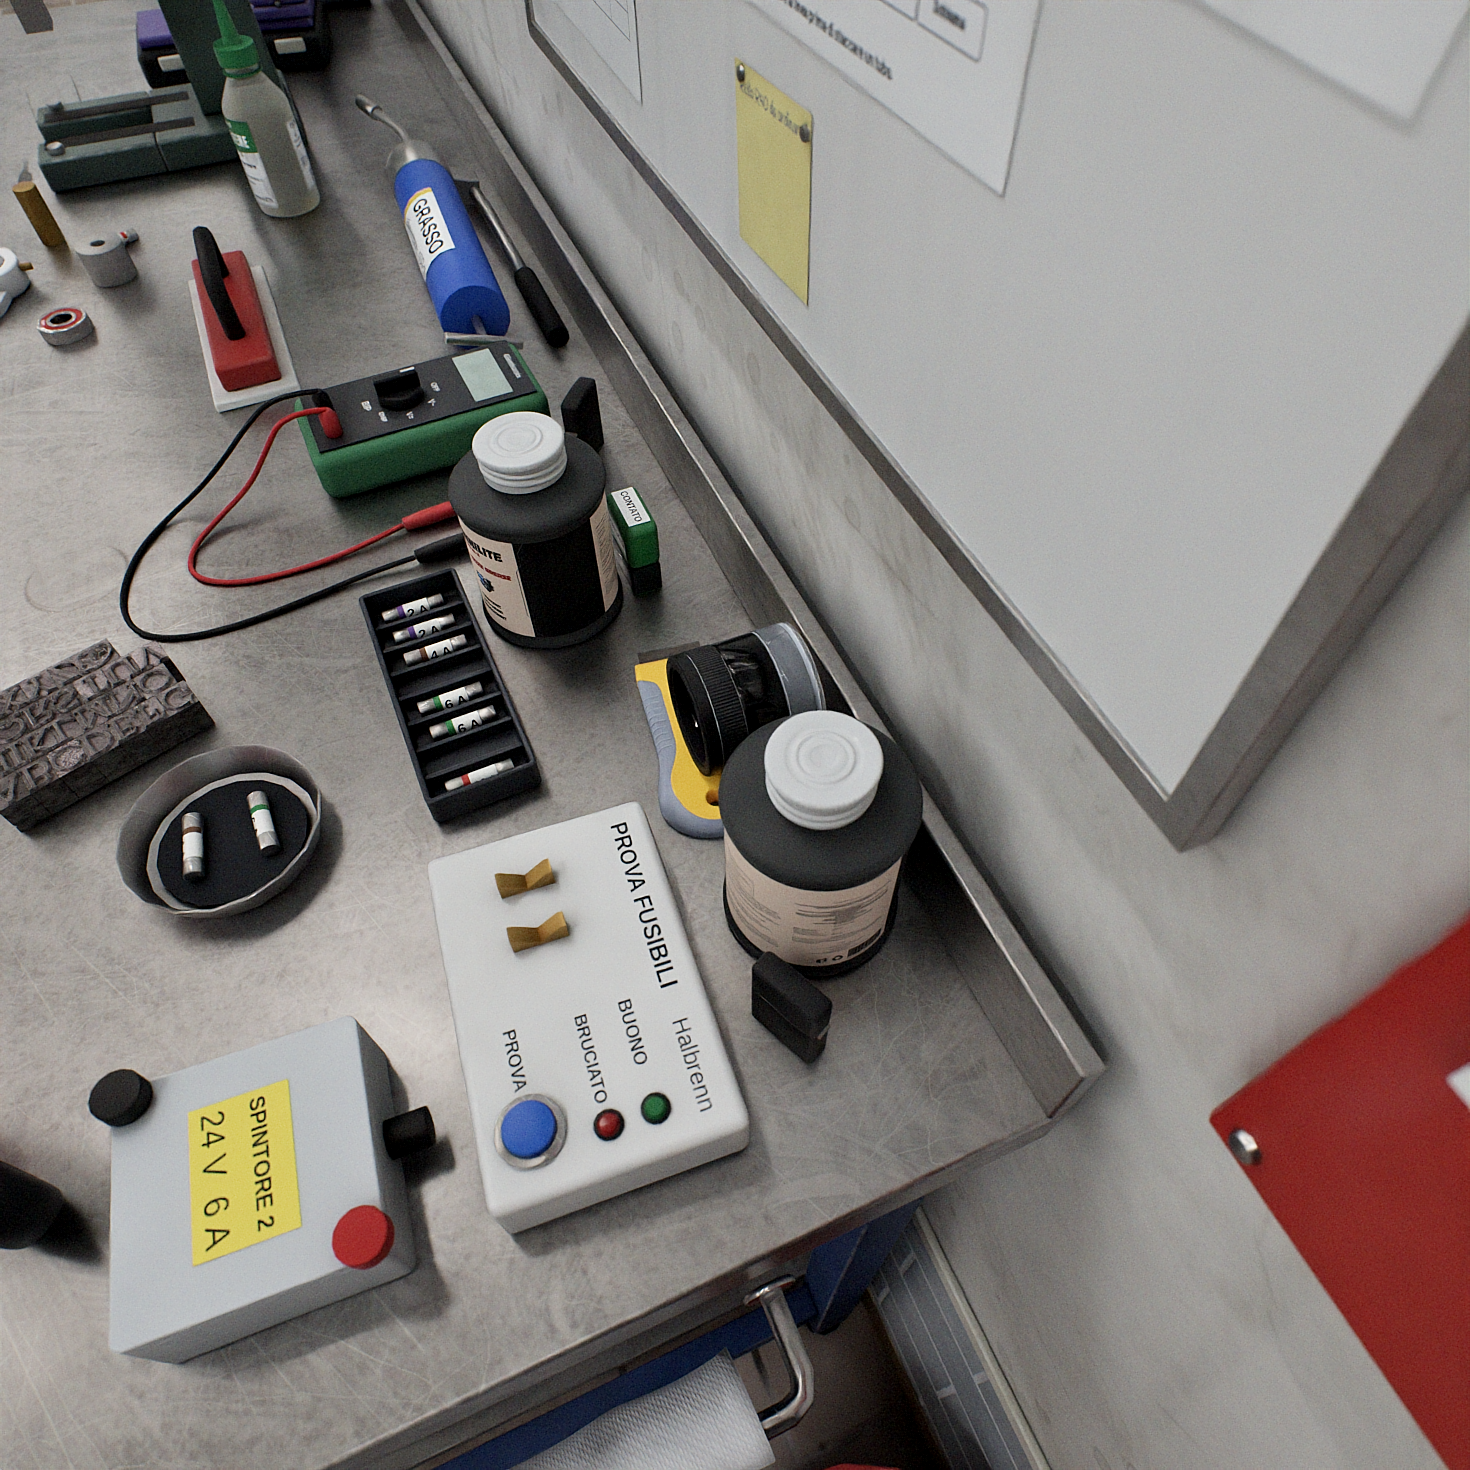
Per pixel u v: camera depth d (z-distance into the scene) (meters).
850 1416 1.122
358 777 0.564
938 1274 0.797
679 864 0.528
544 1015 0.436
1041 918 0.442
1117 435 0.276
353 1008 0.482
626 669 0.610
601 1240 0.420
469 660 0.609
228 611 0.643
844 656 0.566
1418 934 0.250
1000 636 0.395
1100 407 0.279
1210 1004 0.343
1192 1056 0.364
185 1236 0.381
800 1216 0.425
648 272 0.679
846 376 0.421
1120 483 0.281
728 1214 0.426
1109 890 0.381
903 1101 0.454
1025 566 0.340
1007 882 0.462
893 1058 0.465
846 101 0.351
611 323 0.732
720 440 0.651
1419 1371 0.272
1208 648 0.270
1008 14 0.262
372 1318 0.404
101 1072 0.465
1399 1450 0.325
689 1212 0.427
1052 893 0.425
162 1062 0.467
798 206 0.411
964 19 0.279
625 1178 0.407
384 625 0.616
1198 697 0.280
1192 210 0.228
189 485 0.718
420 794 0.556
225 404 0.766
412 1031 0.475
